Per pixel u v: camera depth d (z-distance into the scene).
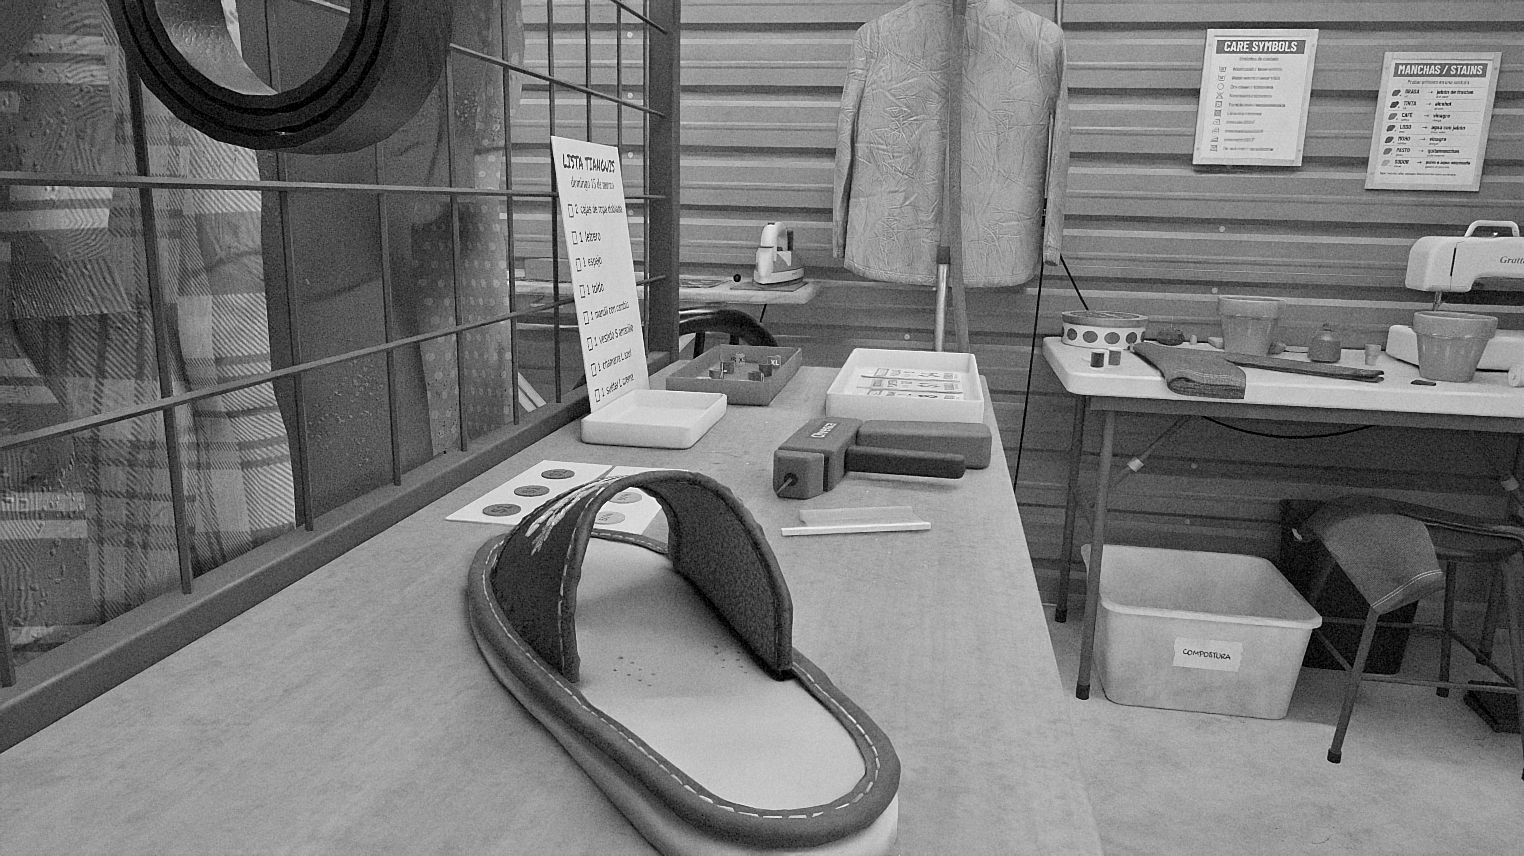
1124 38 2.455
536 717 0.309
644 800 0.254
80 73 0.399
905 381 0.899
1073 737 0.312
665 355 0.982
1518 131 2.341
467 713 0.316
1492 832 1.783
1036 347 2.642
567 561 0.309
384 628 0.376
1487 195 2.379
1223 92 2.421
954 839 0.259
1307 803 1.859
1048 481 2.694
